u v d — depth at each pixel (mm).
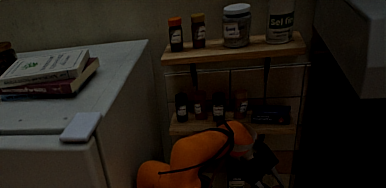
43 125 731
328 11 816
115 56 1017
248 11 1002
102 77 896
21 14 1209
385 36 565
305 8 957
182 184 789
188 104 1221
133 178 935
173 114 1229
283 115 1029
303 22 979
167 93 1219
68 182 703
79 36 1196
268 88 1107
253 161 968
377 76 585
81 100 800
